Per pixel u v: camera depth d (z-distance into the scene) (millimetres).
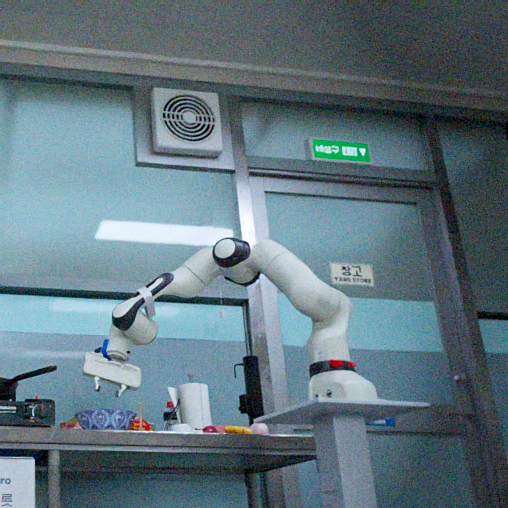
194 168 3515
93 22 3411
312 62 3685
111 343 2642
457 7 3309
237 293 3309
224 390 6818
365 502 2059
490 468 3232
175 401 2831
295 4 3299
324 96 3755
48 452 2330
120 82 3591
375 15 3363
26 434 2311
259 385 2709
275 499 3022
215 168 3515
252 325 3266
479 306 3482
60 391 6216
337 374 2142
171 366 6816
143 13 3355
